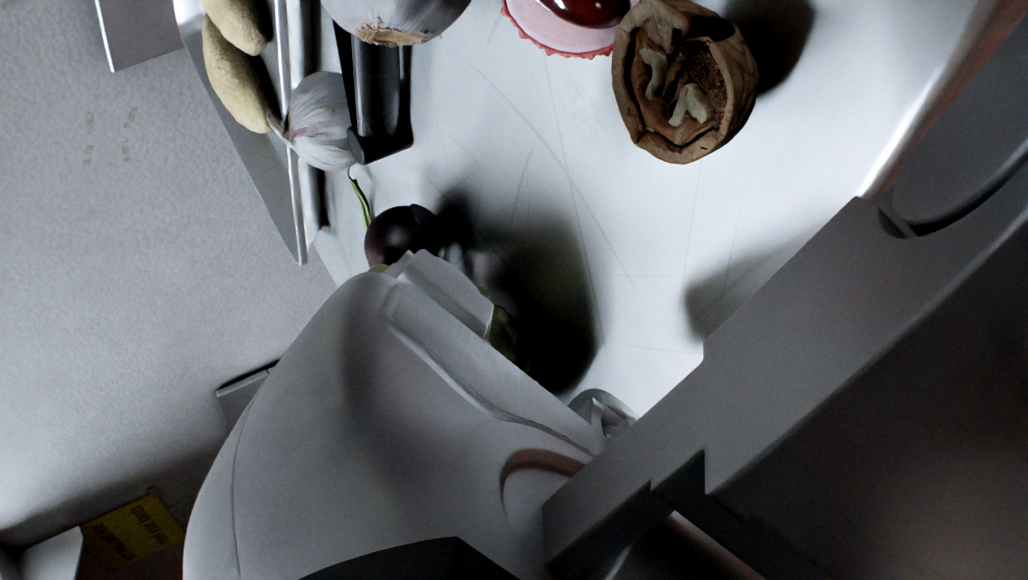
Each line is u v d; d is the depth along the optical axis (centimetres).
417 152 33.7
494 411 8.6
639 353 24.5
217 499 7.3
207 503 7.6
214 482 7.8
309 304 123.3
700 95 15.1
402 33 23.1
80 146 74.2
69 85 67.6
